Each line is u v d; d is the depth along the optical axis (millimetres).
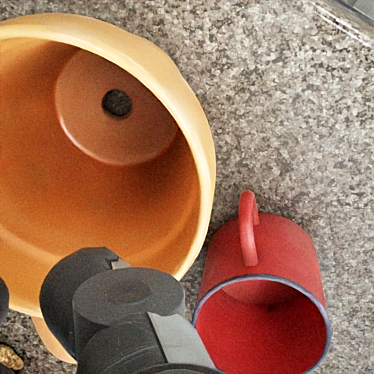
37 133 339
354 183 365
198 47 338
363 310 407
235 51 336
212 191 241
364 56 329
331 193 370
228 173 372
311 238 386
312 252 367
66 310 134
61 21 223
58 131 356
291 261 332
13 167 317
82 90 346
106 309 123
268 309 406
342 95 340
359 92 338
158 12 332
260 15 325
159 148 358
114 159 365
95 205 336
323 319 342
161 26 335
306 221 381
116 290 129
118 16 335
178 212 285
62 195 334
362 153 355
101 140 360
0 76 283
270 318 397
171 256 271
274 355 364
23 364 471
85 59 338
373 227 377
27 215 311
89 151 365
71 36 212
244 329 387
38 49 286
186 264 251
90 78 342
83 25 224
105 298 127
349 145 354
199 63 342
